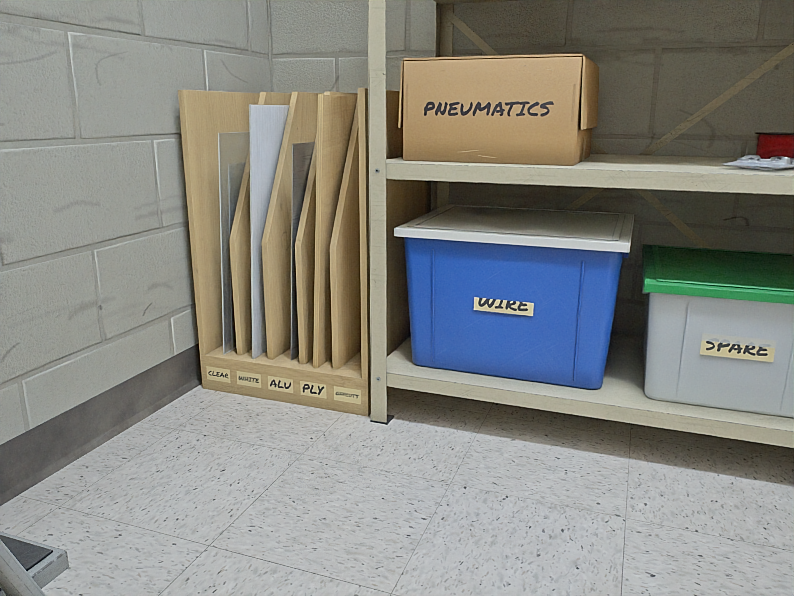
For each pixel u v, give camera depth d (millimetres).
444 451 1318
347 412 1482
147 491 1176
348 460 1283
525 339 1329
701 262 1364
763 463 1277
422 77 1277
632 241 1603
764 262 1366
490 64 1225
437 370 1414
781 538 1052
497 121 1246
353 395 1464
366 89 1286
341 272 1462
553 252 1255
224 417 1461
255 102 1683
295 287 1513
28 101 1120
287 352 1601
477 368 1386
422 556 1007
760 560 1000
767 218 1490
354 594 927
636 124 1535
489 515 1110
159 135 1431
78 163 1231
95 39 1241
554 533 1063
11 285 1123
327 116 1364
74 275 1248
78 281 1258
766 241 1502
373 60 1238
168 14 1419
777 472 1245
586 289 1255
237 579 956
